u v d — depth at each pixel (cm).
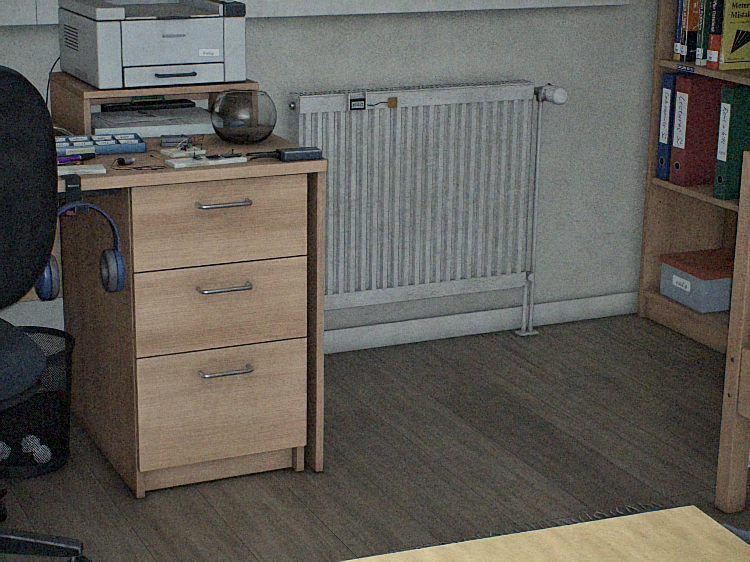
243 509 333.5
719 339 442.1
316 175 334.3
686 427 384.8
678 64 444.0
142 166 322.1
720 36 431.5
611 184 463.7
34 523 325.3
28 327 361.9
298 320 340.9
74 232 365.0
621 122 459.5
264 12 397.3
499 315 457.0
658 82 454.4
